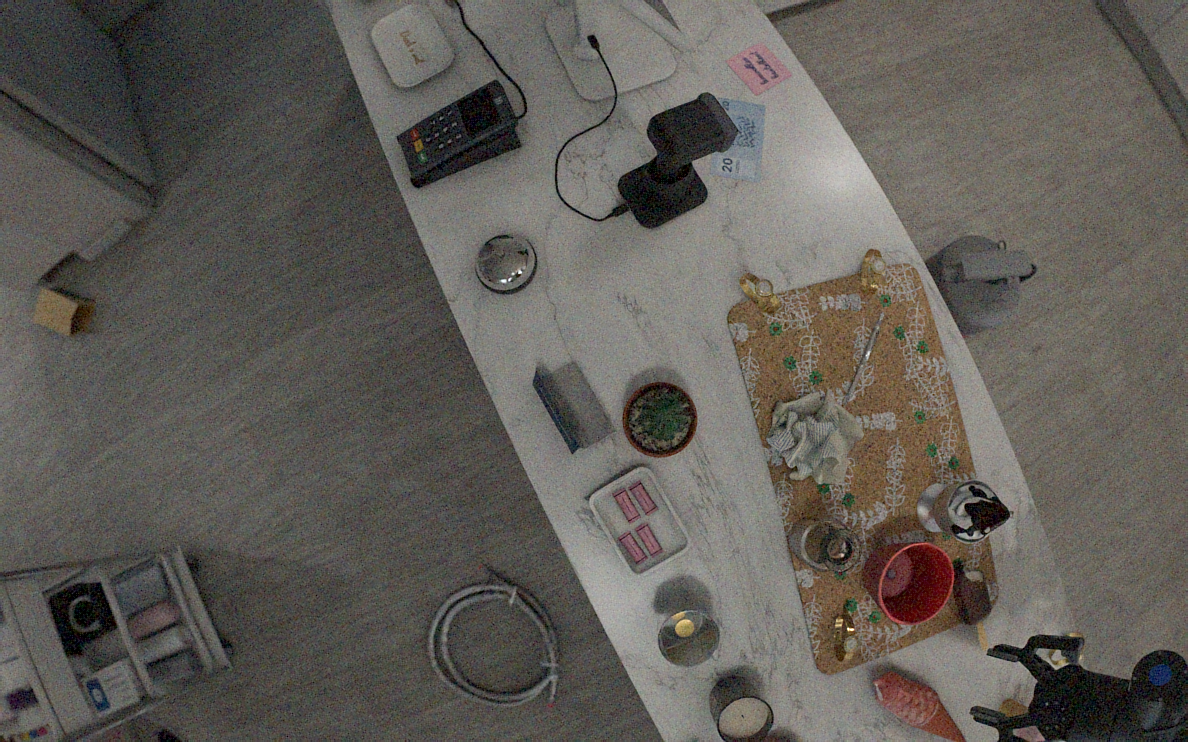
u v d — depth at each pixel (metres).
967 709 0.785
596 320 0.867
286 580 1.696
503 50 0.926
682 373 0.856
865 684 0.796
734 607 0.815
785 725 0.791
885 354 0.854
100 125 1.577
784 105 0.908
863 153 1.847
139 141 1.854
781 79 0.913
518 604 1.646
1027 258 1.053
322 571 1.700
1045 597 0.805
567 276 0.875
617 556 0.826
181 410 1.766
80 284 1.830
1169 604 1.631
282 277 1.816
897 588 0.803
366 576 1.698
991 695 0.787
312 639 1.673
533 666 1.662
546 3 0.938
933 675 0.795
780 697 0.797
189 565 1.651
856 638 0.747
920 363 0.851
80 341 1.802
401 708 1.646
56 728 0.861
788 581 0.818
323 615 1.683
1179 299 1.778
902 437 0.838
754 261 0.876
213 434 1.755
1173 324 1.766
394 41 0.928
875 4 1.928
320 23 1.942
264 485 1.734
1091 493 1.696
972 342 1.766
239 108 1.902
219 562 1.703
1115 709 0.410
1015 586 0.809
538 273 0.877
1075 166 1.845
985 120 1.866
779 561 0.822
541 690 1.636
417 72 0.919
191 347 1.792
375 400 1.763
